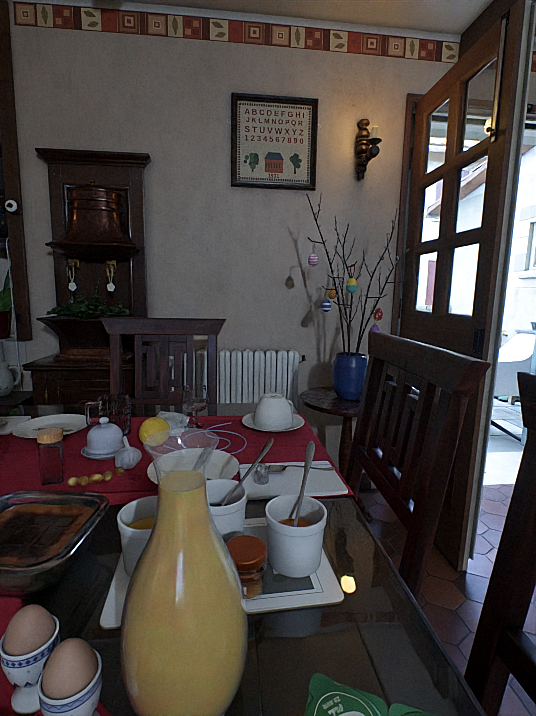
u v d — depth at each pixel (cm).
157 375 205.8
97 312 176.1
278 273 203.6
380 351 101.2
